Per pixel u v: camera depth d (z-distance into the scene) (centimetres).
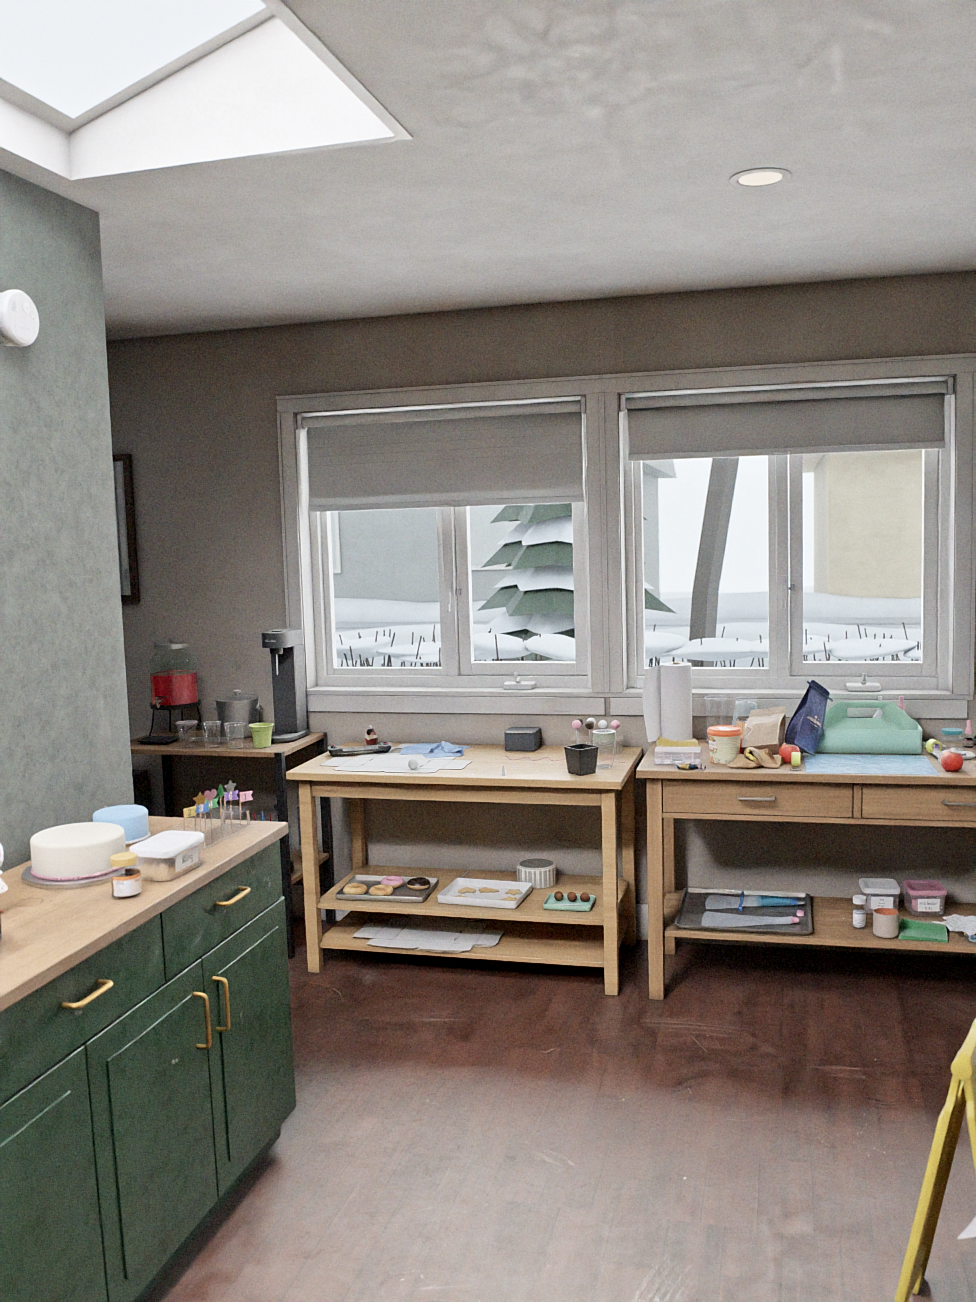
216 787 474.9
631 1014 366.5
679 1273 235.8
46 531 265.1
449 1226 255.1
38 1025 191.8
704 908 396.0
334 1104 313.0
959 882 402.8
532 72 206.7
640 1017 364.0
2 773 249.7
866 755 377.6
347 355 439.0
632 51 198.4
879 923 361.0
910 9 183.3
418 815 453.0
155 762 481.1
